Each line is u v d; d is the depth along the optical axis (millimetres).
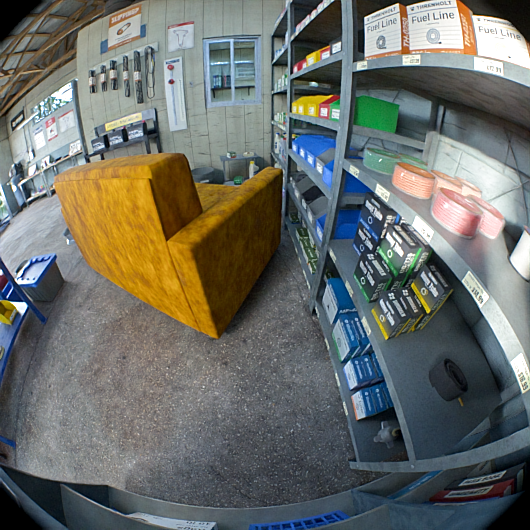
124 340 1037
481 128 342
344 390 759
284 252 1633
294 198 1401
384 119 597
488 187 398
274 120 1994
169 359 981
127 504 318
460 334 504
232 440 699
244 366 975
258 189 964
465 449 332
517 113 127
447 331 523
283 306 1254
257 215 1022
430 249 508
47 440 427
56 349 895
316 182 938
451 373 354
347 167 623
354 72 448
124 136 1655
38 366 759
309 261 1332
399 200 403
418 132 669
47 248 1790
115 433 631
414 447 290
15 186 2974
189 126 1921
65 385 738
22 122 2008
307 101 931
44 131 2798
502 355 342
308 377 925
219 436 710
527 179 225
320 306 1101
